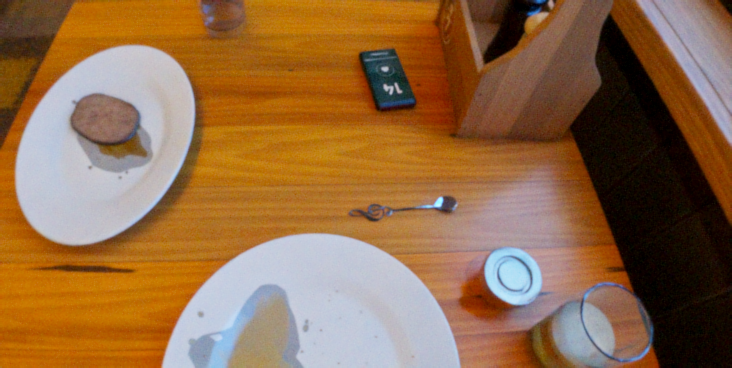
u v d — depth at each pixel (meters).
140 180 0.474
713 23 0.486
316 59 0.615
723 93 0.413
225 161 0.509
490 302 0.436
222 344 0.386
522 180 0.529
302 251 0.432
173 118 0.517
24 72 1.525
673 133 0.480
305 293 0.424
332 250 0.435
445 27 0.627
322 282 0.427
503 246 0.478
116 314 0.403
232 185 0.492
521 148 0.557
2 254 0.422
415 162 0.531
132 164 0.487
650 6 0.487
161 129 0.517
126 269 0.428
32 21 1.686
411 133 0.555
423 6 0.707
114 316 0.401
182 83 0.539
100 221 0.432
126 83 0.553
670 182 0.485
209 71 0.587
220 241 0.454
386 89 0.573
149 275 0.427
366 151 0.533
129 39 0.611
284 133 0.538
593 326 0.360
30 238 0.435
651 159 0.516
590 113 0.642
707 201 0.433
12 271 0.413
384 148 0.538
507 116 0.520
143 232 0.451
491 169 0.535
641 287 0.534
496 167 0.537
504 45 0.576
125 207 0.444
